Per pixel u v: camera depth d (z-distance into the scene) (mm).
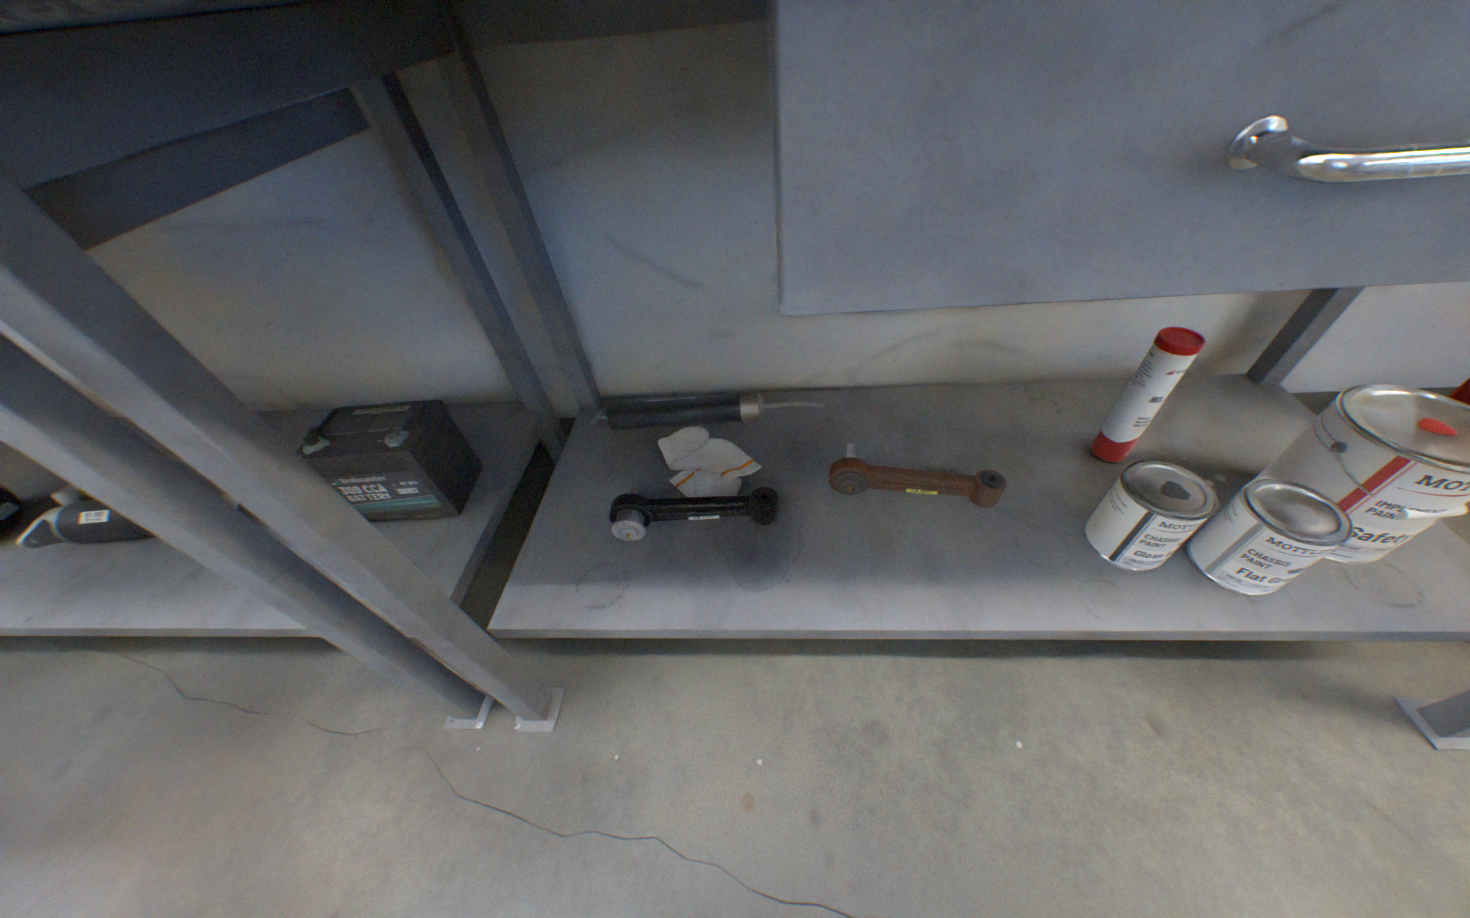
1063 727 754
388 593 505
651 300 979
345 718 848
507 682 706
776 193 216
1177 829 660
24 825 772
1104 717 759
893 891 639
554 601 748
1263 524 607
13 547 917
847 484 812
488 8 614
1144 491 654
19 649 995
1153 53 166
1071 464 856
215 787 788
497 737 808
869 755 748
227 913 677
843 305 237
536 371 1118
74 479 386
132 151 315
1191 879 625
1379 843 634
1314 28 160
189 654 957
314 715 856
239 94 378
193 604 796
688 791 734
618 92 735
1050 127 182
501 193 758
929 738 758
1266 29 160
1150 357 724
